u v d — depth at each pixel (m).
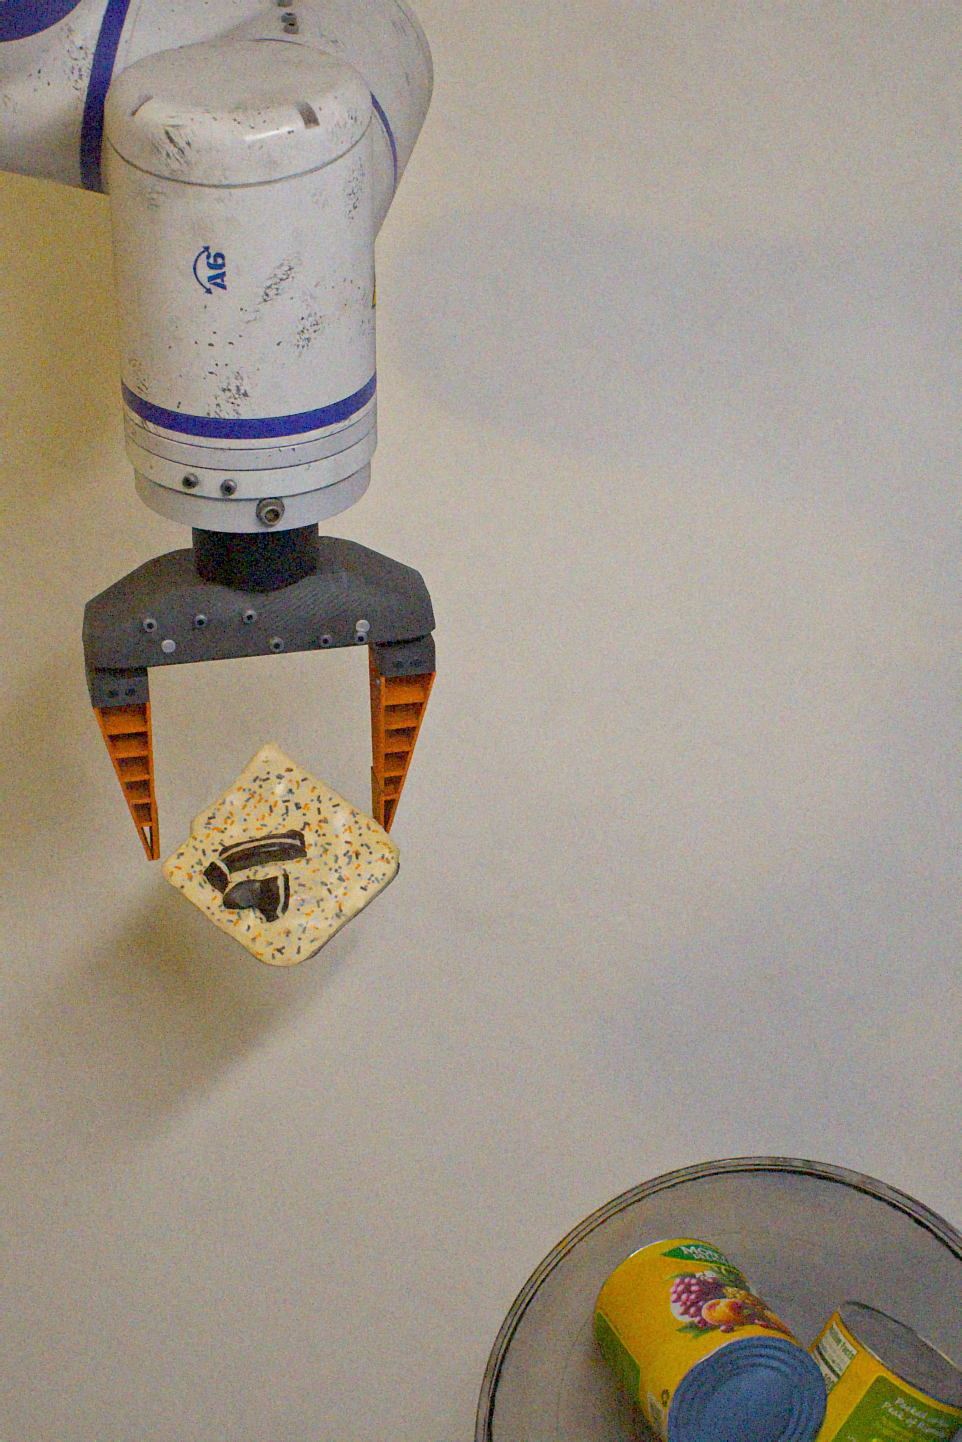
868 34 1.541
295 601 1.251
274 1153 1.497
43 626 1.517
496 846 1.509
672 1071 1.500
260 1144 1.497
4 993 1.503
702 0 1.543
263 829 1.317
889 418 1.526
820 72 1.540
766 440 1.525
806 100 1.539
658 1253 1.440
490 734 1.513
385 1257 1.493
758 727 1.514
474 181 1.535
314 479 1.195
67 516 1.522
